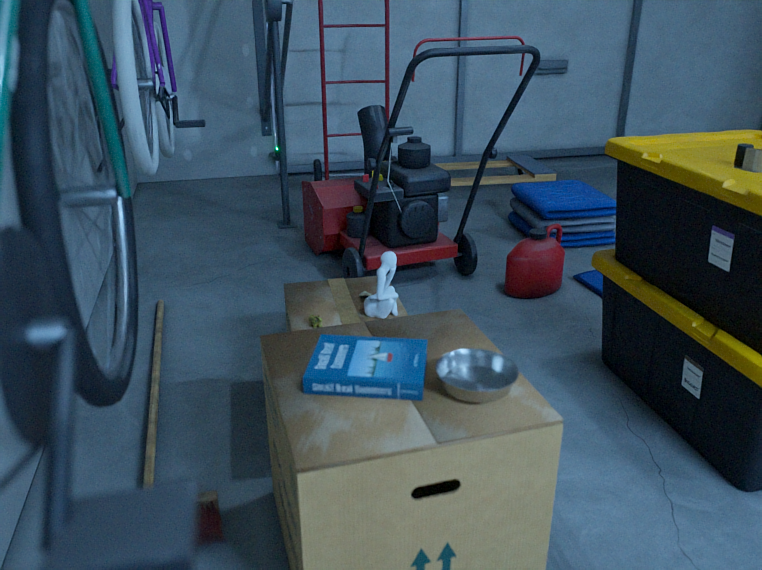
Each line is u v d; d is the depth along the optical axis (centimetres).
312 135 434.0
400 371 123.8
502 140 465.5
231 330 237.6
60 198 103.3
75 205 104.5
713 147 187.3
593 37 452.0
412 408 118.9
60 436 47.6
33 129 74.3
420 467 110.7
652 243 182.3
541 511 122.8
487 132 460.7
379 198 254.7
